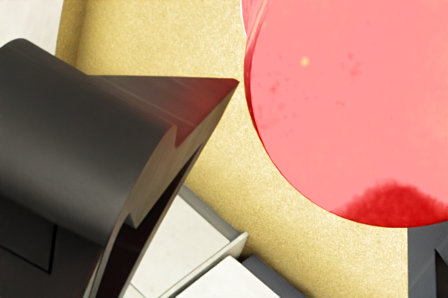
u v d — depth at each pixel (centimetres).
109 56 159.1
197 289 140.1
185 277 141.9
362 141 9.5
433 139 9.6
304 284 160.0
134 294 131.1
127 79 7.8
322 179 9.7
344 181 9.7
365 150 9.6
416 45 9.0
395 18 8.8
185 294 137.4
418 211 10.1
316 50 8.8
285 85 9.0
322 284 156.8
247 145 148.0
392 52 9.0
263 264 163.0
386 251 142.4
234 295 144.3
